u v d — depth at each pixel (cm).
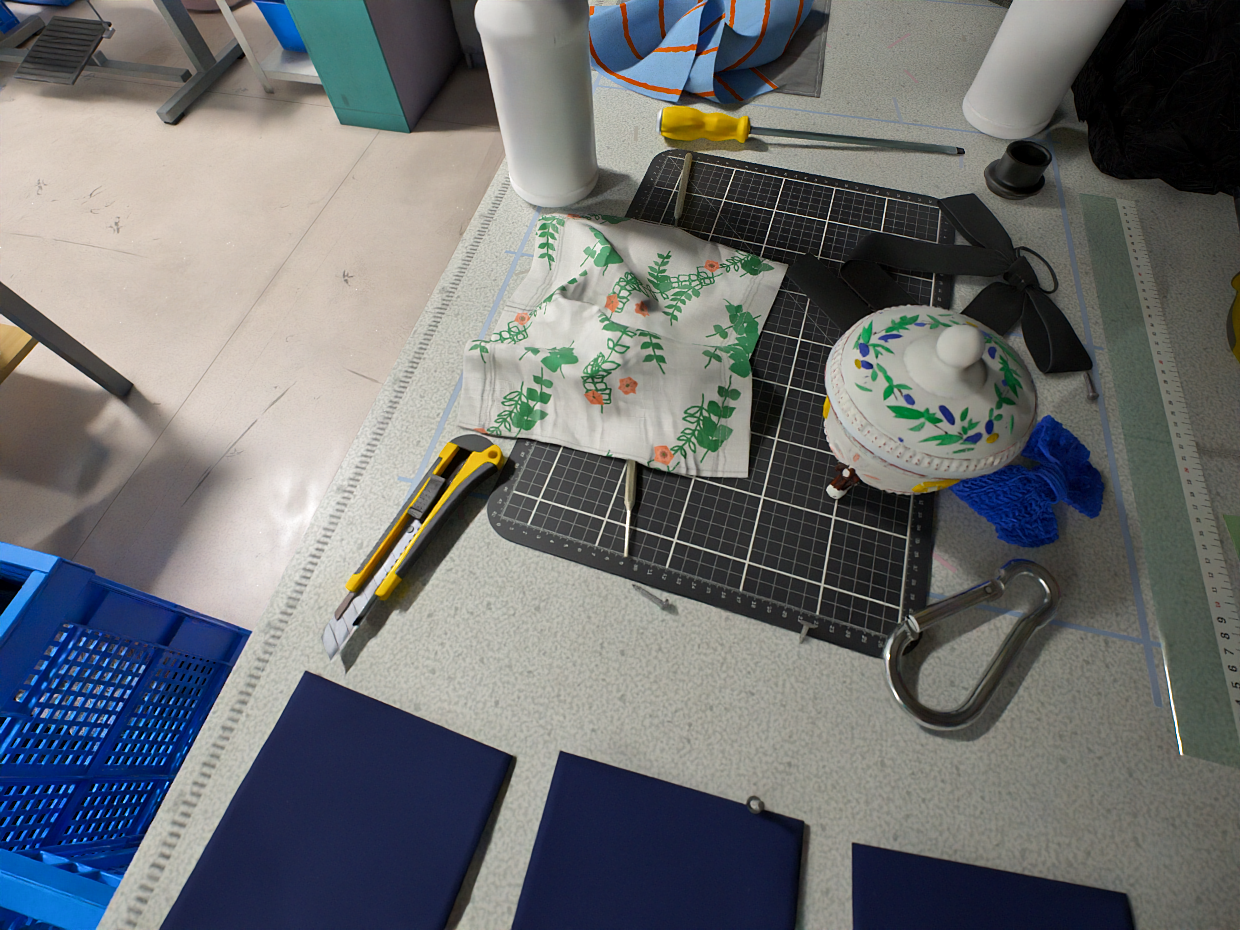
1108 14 49.5
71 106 206.4
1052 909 29.2
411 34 184.7
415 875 30.1
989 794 31.9
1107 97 59.5
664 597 37.5
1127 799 31.7
